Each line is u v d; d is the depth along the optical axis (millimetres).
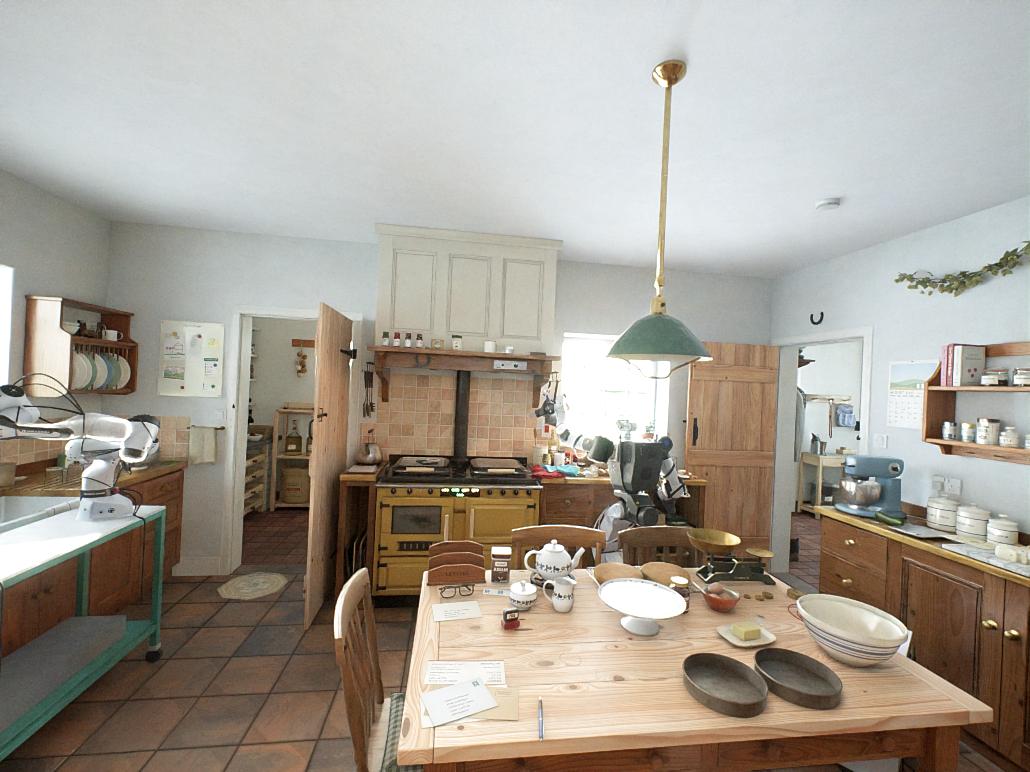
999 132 1738
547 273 3254
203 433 3290
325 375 2813
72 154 2268
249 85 1662
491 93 1644
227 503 3381
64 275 2905
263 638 2595
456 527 3024
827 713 1105
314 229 3253
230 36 1424
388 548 2920
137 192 2717
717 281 3946
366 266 3523
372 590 2949
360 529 3508
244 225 3234
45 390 2667
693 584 1818
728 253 3373
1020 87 1491
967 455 2433
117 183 2599
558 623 1469
